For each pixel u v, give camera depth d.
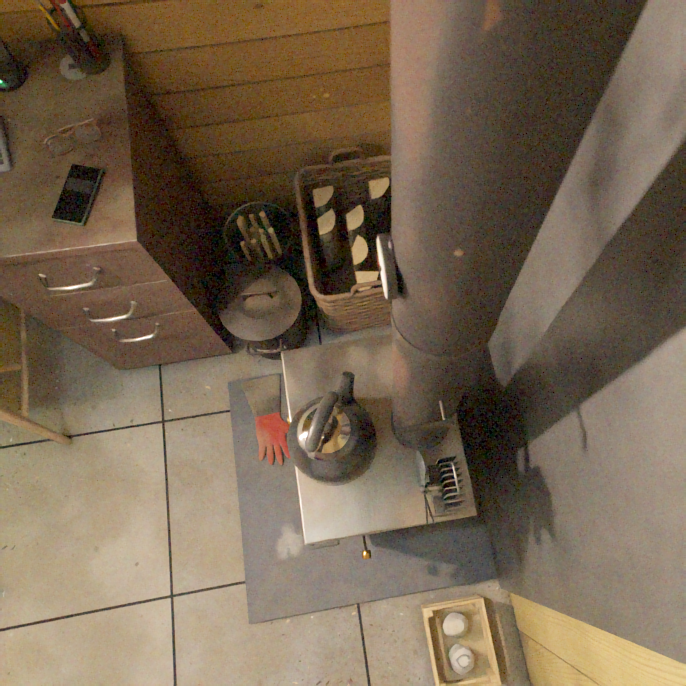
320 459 0.986
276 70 1.423
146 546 1.678
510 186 0.302
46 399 1.811
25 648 1.605
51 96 1.225
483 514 1.685
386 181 1.750
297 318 1.639
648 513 0.618
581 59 0.231
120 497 1.720
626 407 0.626
